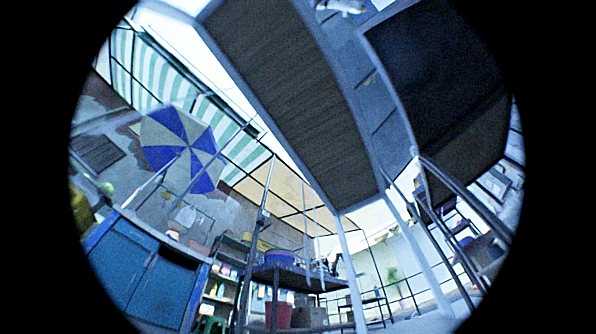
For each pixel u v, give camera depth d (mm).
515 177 970
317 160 561
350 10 579
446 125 555
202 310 1364
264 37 326
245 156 2610
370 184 637
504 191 1172
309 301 3023
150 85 1789
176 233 1364
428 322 152
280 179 2883
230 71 354
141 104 2127
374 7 1522
